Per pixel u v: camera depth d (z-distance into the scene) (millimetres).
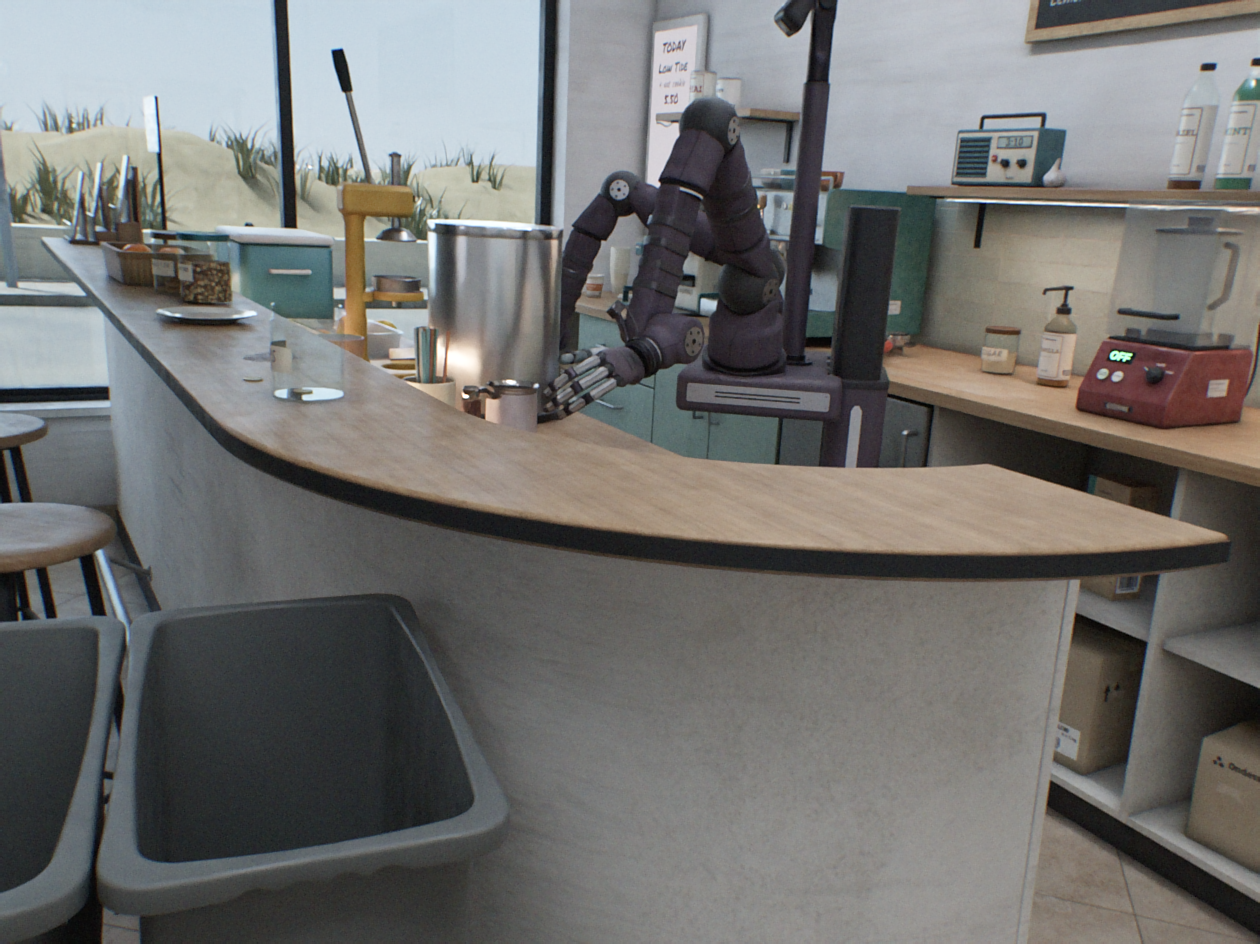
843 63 3852
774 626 1154
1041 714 1254
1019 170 3025
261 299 3229
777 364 2197
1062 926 2214
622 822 1237
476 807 858
